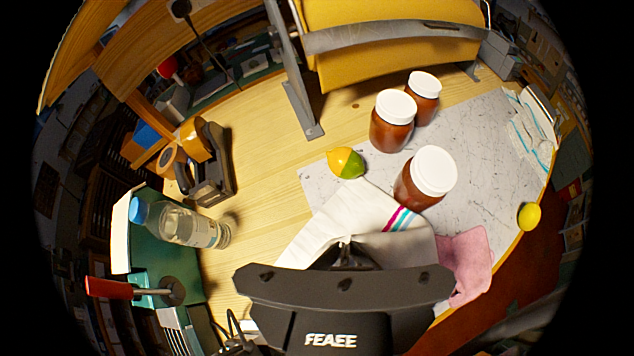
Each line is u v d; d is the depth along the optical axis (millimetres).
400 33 230
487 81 386
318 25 206
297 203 329
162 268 195
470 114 339
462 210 253
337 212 304
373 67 302
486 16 892
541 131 230
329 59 264
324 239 287
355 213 293
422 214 272
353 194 308
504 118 307
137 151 533
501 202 228
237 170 390
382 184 313
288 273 74
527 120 256
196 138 321
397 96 262
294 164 367
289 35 263
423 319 58
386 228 255
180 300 189
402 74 444
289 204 330
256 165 385
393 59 294
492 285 627
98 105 1009
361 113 397
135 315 744
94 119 953
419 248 159
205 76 707
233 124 467
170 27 222
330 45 229
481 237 215
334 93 444
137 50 208
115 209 183
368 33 223
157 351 577
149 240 196
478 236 219
